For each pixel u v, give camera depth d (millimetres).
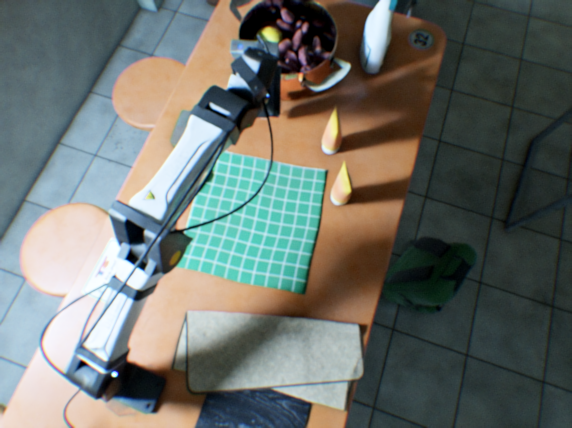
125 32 1969
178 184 557
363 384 1451
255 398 754
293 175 909
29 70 1495
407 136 946
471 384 1454
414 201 1688
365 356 1483
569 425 1412
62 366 774
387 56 1023
